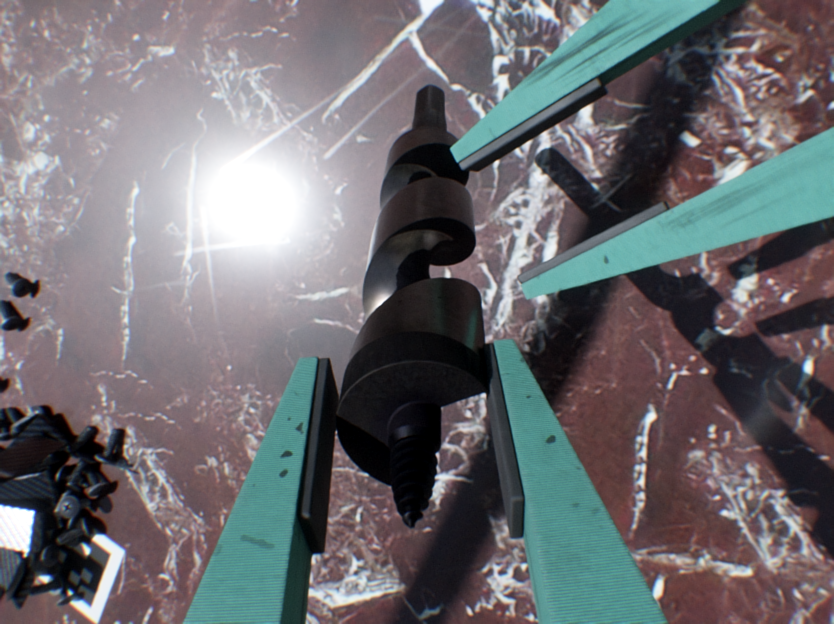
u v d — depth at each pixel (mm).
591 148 292
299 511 79
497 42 300
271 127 332
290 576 72
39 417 366
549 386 302
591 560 69
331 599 337
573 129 293
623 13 105
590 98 115
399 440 92
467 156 123
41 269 376
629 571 67
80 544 380
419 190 139
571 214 296
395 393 94
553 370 302
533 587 77
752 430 280
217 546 75
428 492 86
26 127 374
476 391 95
